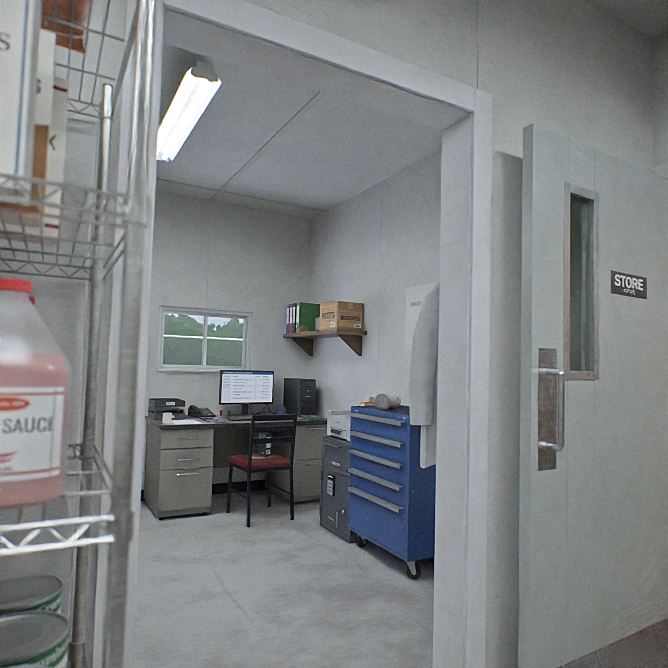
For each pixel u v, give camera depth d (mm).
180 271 4813
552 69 2045
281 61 1540
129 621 1223
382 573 3136
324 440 4048
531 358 1717
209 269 4945
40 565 1154
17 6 655
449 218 1893
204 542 3582
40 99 786
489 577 1794
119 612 633
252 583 2939
